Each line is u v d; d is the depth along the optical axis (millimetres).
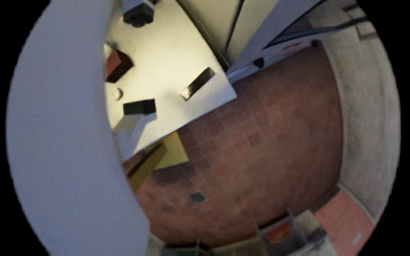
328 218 960
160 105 285
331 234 643
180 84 272
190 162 1312
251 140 1224
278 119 1158
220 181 1356
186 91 264
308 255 640
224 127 1208
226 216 1506
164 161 1310
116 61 213
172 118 291
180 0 257
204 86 270
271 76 1062
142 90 278
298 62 991
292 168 1285
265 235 1337
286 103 1113
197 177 1354
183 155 1280
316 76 1001
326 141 1178
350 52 458
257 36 125
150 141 308
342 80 826
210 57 254
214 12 156
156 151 1046
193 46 249
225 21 149
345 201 887
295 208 1475
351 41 343
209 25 223
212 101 278
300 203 1446
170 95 278
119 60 213
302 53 955
